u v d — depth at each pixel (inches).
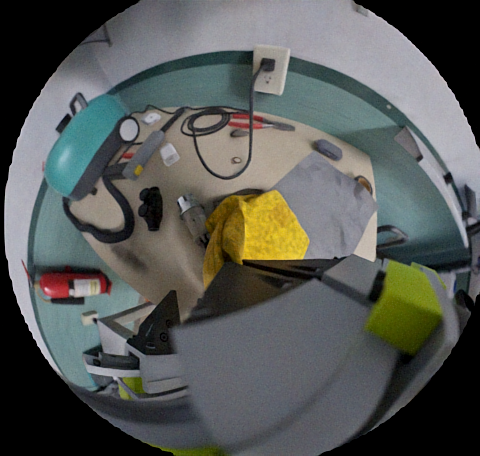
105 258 8.46
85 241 14.60
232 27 3.86
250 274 2.23
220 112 12.22
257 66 6.91
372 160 11.84
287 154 10.94
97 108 5.69
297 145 11.29
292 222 8.27
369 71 3.72
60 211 8.54
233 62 7.61
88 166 7.71
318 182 10.13
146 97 12.35
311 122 11.86
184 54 6.59
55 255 7.59
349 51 3.13
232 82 9.95
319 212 9.42
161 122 13.15
